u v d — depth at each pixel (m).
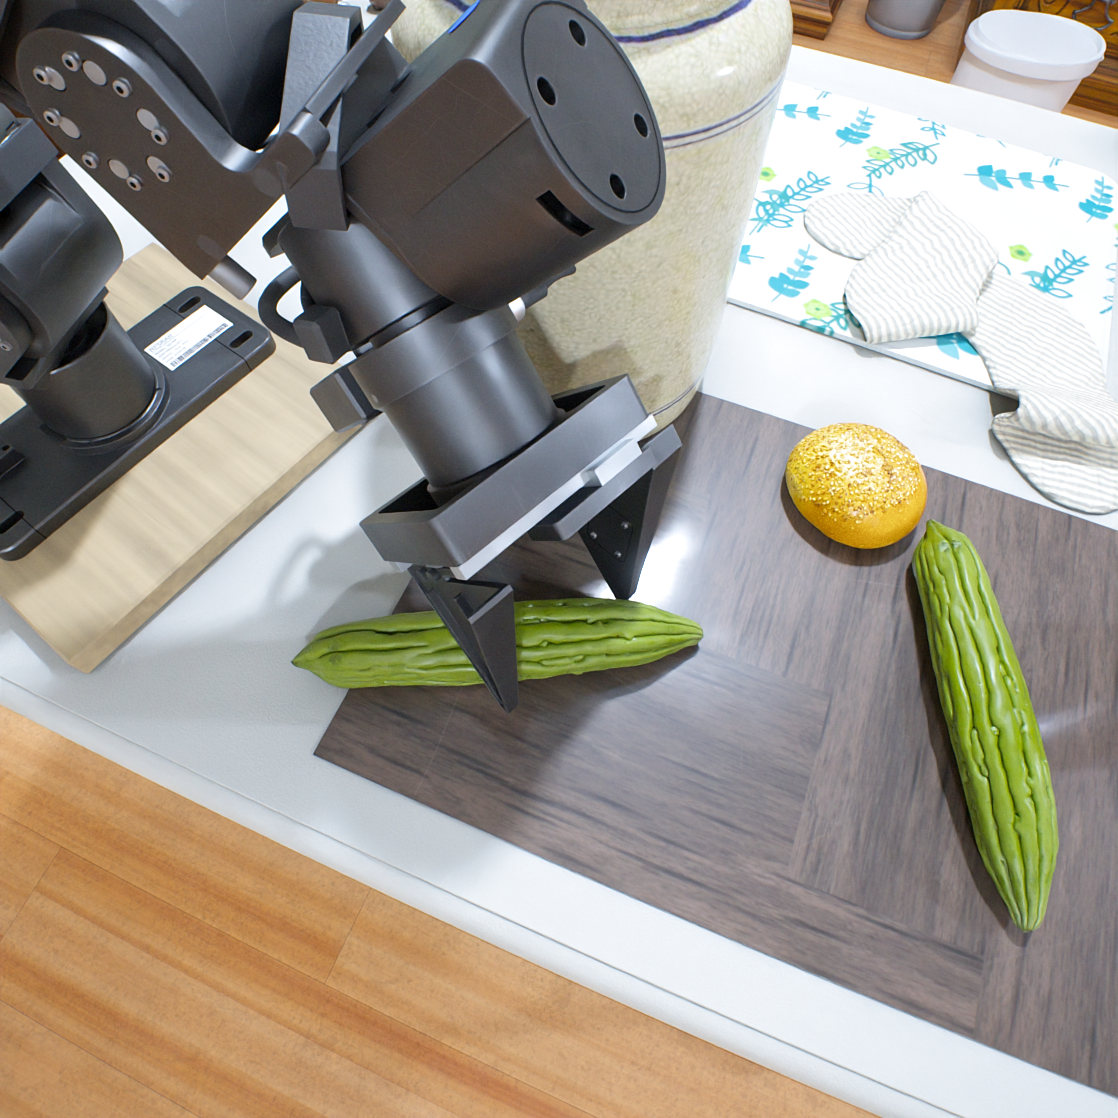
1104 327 0.464
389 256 0.220
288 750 0.332
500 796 0.323
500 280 0.203
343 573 0.375
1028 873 0.288
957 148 0.552
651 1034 0.901
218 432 0.394
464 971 0.930
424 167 0.177
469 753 0.332
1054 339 0.451
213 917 0.953
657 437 0.276
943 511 0.398
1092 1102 0.272
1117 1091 0.272
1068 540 0.391
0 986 0.906
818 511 0.374
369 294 0.224
